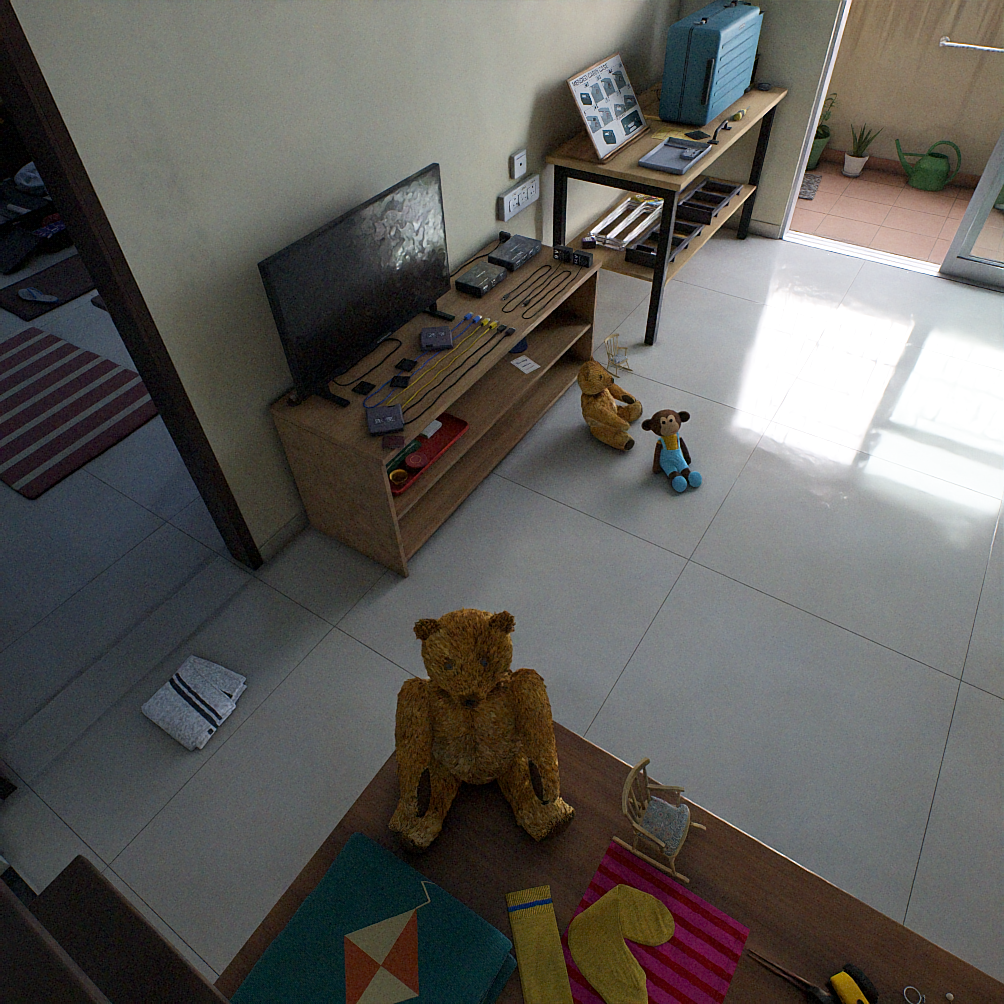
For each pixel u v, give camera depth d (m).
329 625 2.186
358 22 1.830
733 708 1.945
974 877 1.626
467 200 2.541
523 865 1.002
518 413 2.747
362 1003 0.865
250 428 2.074
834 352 3.082
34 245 3.959
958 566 2.252
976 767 1.804
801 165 3.544
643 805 0.990
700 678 2.012
